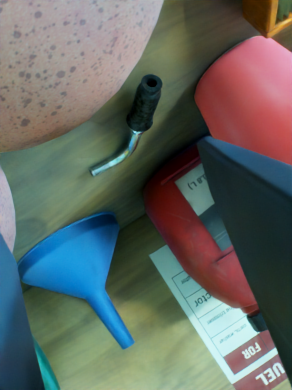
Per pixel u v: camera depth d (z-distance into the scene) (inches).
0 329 2.05
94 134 8.16
